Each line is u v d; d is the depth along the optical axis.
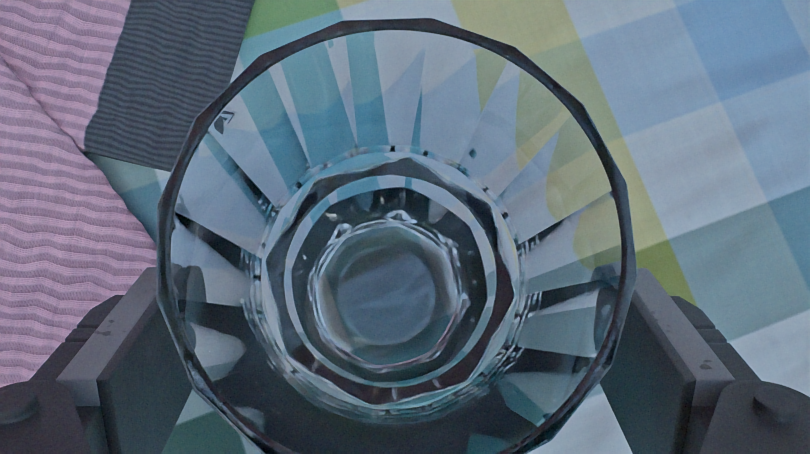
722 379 0.088
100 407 0.088
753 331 0.223
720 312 0.224
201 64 0.221
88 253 0.208
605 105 0.235
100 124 0.216
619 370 0.114
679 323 0.102
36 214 0.210
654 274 0.225
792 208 0.232
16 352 0.202
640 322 0.104
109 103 0.217
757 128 0.236
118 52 0.221
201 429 0.209
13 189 0.211
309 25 0.235
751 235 0.229
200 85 0.220
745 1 0.245
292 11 0.235
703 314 0.113
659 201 0.230
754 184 0.232
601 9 0.242
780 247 0.229
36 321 0.204
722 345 0.104
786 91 0.239
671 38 0.241
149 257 0.210
